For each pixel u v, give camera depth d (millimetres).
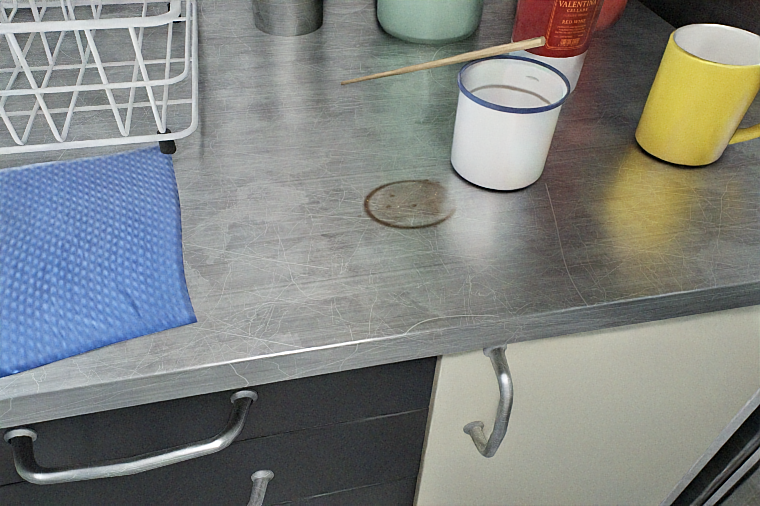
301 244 443
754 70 458
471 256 438
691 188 503
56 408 361
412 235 453
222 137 544
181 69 635
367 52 675
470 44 695
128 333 378
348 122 567
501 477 678
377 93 608
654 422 659
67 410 364
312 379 466
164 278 413
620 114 588
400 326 388
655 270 431
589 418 619
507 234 456
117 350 370
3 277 412
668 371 582
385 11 693
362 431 540
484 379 521
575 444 657
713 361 586
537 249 445
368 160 523
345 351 383
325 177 504
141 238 442
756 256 444
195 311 394
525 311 400
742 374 619
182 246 439
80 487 504
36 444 449
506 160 471
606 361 543
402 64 655
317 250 439
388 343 386
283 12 679
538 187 500
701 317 523
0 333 377
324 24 726
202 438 492
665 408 639
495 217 470
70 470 413
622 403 610
